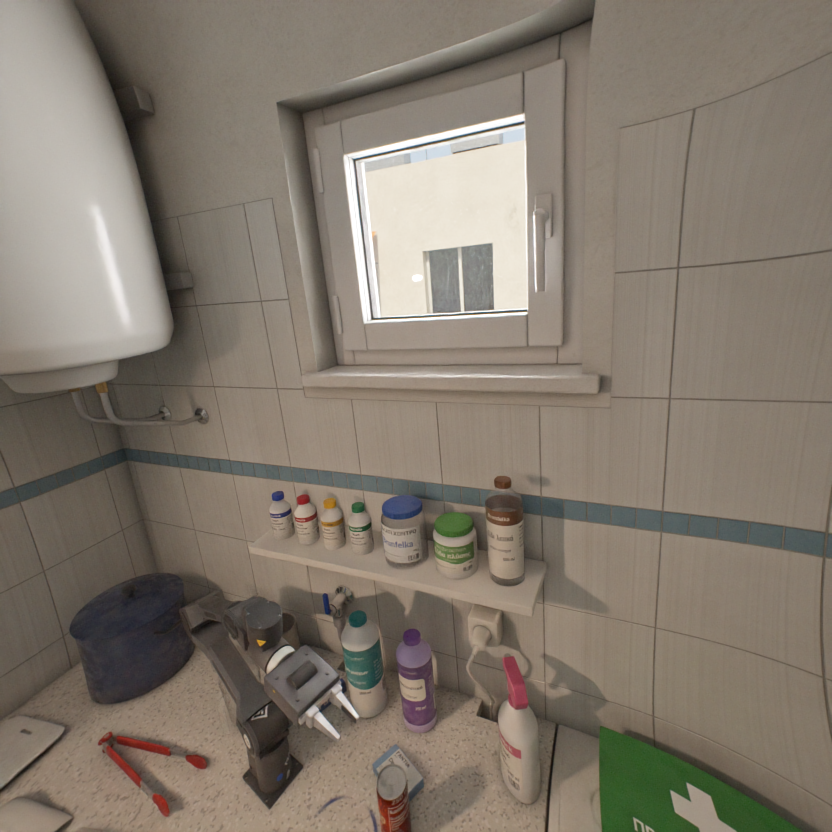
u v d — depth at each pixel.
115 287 0.858
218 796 0.958
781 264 0.641
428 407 0.931
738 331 0.680
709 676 0.848
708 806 0.819
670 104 0.644
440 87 0.826
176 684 1.215
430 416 0.935
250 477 1.212
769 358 0.675
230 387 1.150
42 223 0.772
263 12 0.847
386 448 1.004
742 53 0.613
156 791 0.993
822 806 0.843
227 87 0.918
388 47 0.773
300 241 0.961
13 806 1.032
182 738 1.076
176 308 1.148
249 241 0.999
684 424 0.745
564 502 0.868
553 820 0.866
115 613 1.187
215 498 1.296
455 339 0.923
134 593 1.253
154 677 1.201
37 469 1.215
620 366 0.760
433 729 1.029
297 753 1.008
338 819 0.892
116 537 1.401
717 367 0.704
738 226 0.647
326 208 0.961
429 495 0.991
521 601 0.816
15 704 1.248
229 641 1.050
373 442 1.014
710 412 0.725
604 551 0.862
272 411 1.113
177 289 1.128
